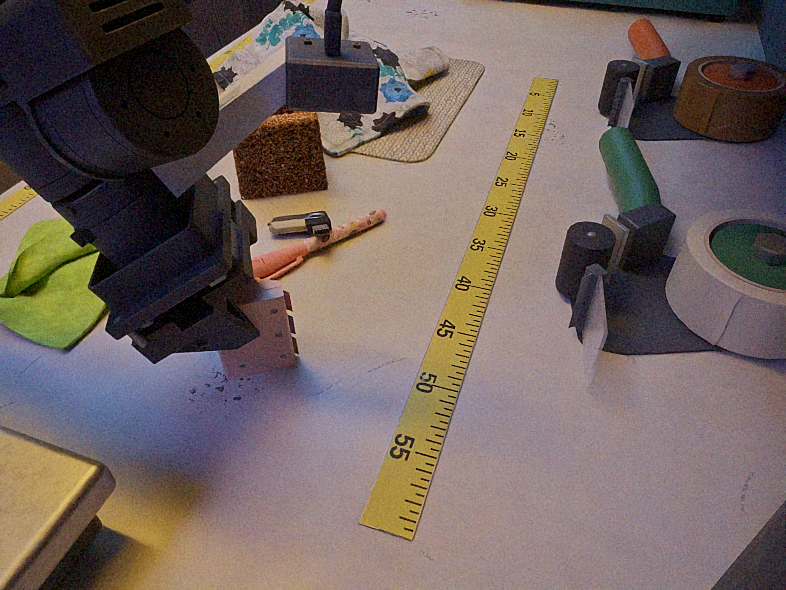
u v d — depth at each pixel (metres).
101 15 0.203
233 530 0.307
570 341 0.402
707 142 0.603
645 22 0.740
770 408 0.360
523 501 0.317
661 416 0.357
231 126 0.276
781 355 0.382
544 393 0.370
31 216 0.516
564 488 0.322
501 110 0.659
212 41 2.723
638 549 0.298
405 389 0.373
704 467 0.331
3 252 0.479
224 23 2.642
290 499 0.319
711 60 0.628
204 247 0.284
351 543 0.301
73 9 0.195
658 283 0.441
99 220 0.278
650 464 0.333
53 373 0.385
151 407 0.364
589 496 0.319
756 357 0.390
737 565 0.243
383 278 0.452
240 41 0.820
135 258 0.293
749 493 0.319
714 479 0.326
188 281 0.279
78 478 0.265
